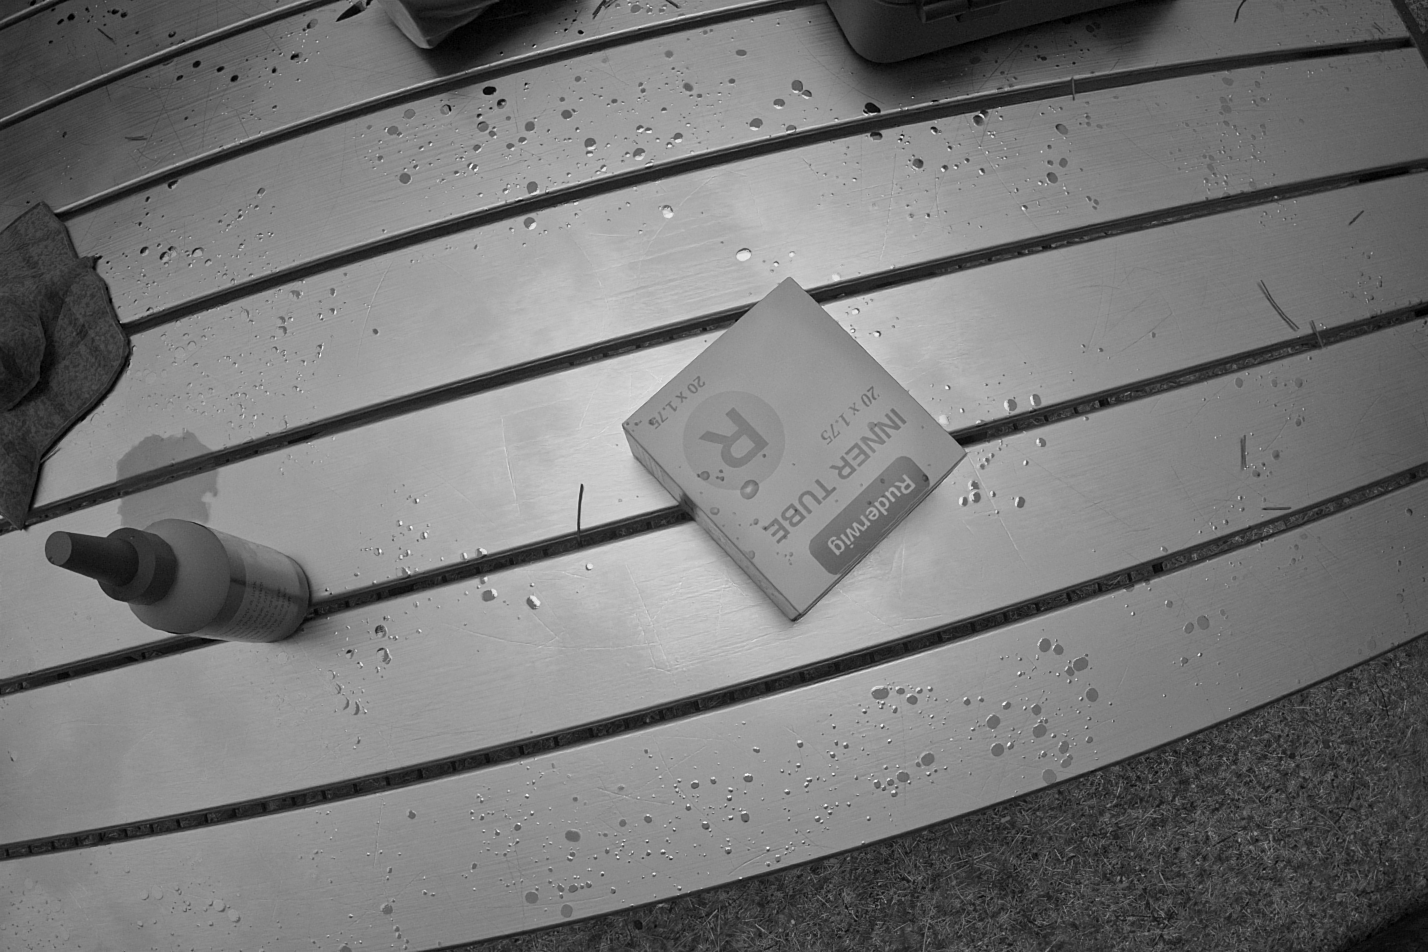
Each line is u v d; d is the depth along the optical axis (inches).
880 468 14.26
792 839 14.93
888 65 17.62
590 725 15.33
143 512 15.98
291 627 15.27
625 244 16.89
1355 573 15.68
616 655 15.51
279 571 14.53
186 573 12.03
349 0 18.04
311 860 14.83
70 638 15.52
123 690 15.35
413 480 16.08
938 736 15.23
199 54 17.86
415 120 17.43
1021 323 16.59
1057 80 17.59
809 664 15.49
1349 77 17.76
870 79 17.55
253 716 15.29
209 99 17.63
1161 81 17.62
